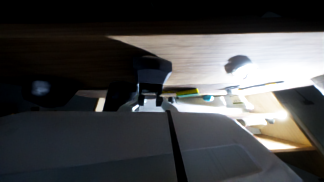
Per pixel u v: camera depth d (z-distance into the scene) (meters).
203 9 0.414
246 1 0.389
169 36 0.080
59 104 0.154
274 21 0.088
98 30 0.078
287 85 0.316
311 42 0.096
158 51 0.100
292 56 0.122
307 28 0.082
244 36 0.083
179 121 0.062
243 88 0.325
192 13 0.406
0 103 0.568
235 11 0.429
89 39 0.079
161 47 0.093
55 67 0.125
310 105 0.531
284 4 0.512
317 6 0.282
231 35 0.081
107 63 0.120
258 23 0.086
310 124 0.517
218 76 0.191
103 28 0.079
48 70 0.133
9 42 0.079
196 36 0.081
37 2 0.199
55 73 0.144
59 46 0.086
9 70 0.128
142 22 0.085
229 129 0.063
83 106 0.562
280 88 0.371
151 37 0.080
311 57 0.127
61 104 0.156
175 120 0.062
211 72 0.167
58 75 0.152
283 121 0.393
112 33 0.076
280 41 0.092
